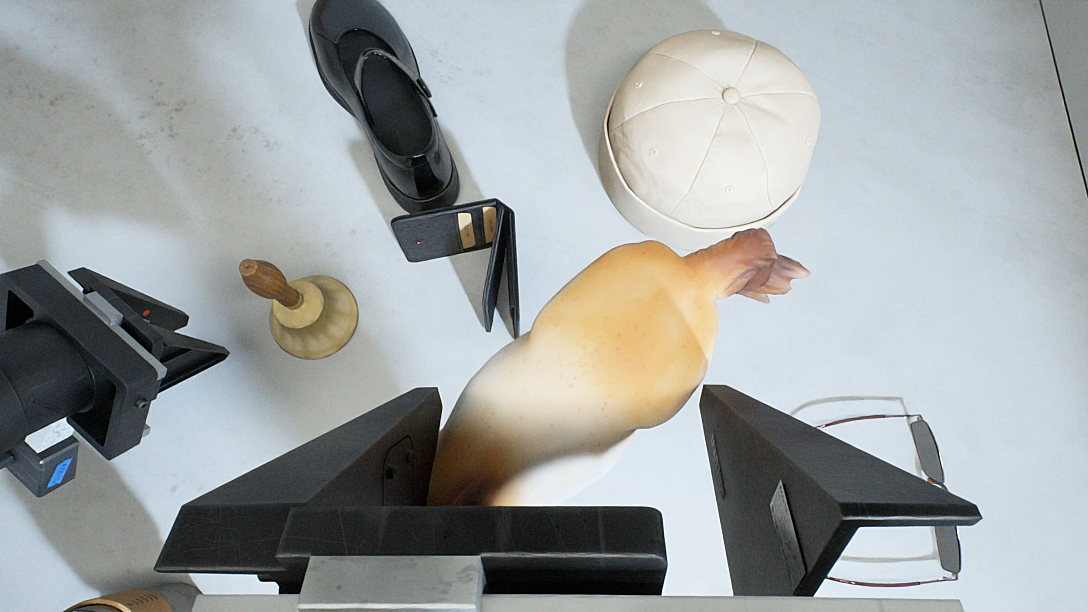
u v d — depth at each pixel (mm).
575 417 179
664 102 563
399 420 149
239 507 97
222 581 561
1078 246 672
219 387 601
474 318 627
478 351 620
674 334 182
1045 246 671
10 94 665
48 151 652
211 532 95
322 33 634
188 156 657
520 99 689
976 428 621
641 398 177
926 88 712
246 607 87
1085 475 614
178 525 96
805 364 630
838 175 682
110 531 567
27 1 693
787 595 116
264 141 664
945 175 687
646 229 639
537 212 658
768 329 637
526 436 180
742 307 641
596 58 705
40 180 644
